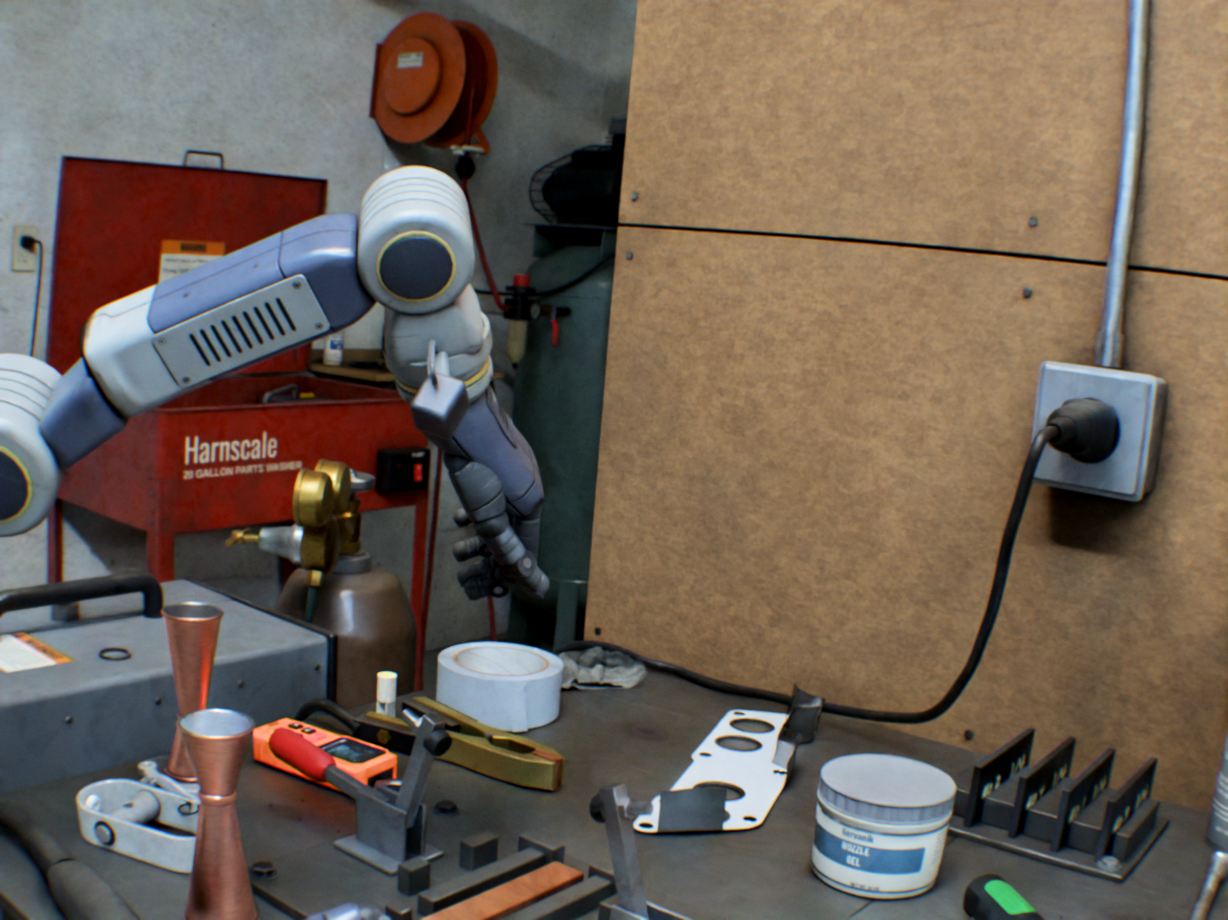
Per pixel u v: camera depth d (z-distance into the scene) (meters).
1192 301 1.012
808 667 1.270
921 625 1.192
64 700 1.069
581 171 3.743
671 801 0.897
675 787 0.989
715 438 1.316
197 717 0.707
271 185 3.285
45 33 2.714
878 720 1.122
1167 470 1.038
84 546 3.069
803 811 0.966
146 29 2.936
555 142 4.225
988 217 1.119
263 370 3.398
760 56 1.245
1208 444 1.014
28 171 2.761
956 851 0.904
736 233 1.407
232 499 2.758
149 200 2.996
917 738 1.149
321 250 0.696
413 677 1.524
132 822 0.789
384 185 0.717
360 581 1.470
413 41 3.425
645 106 1.334
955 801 0.956
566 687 1.209
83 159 2.819
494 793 0.954
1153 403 0.993
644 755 1.061
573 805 0.945
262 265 0.703
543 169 3.885
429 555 3.577
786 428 1.265
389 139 3.652
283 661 1.273
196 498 2.679
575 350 3.749
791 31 1.221
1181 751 1.044
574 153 3.769
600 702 1.187
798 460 1.260
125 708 1.124
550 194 3.806
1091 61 1.043
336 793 0.921
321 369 3.524
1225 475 1.007
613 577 1.410
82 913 0.647
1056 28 1.059
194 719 0.705
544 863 0.810
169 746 1.171
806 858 0.882
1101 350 1.030
